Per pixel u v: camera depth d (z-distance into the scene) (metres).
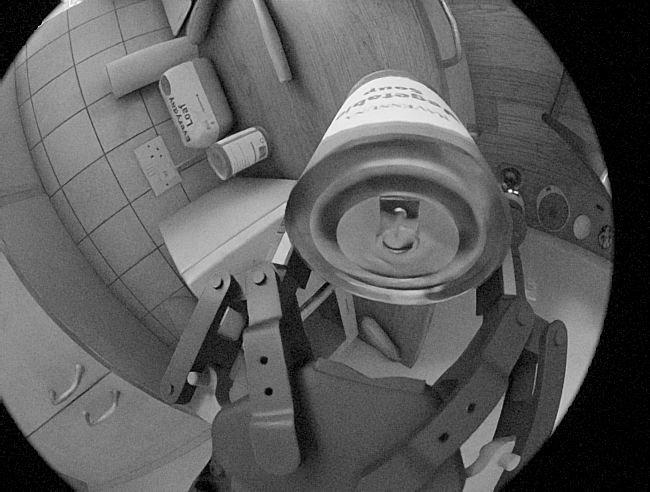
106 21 0.225
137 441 0.300
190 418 0.395
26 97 0.163
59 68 0.205
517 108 0.412
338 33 0.173
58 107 0.258
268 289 0.073
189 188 0.577
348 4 0.135
